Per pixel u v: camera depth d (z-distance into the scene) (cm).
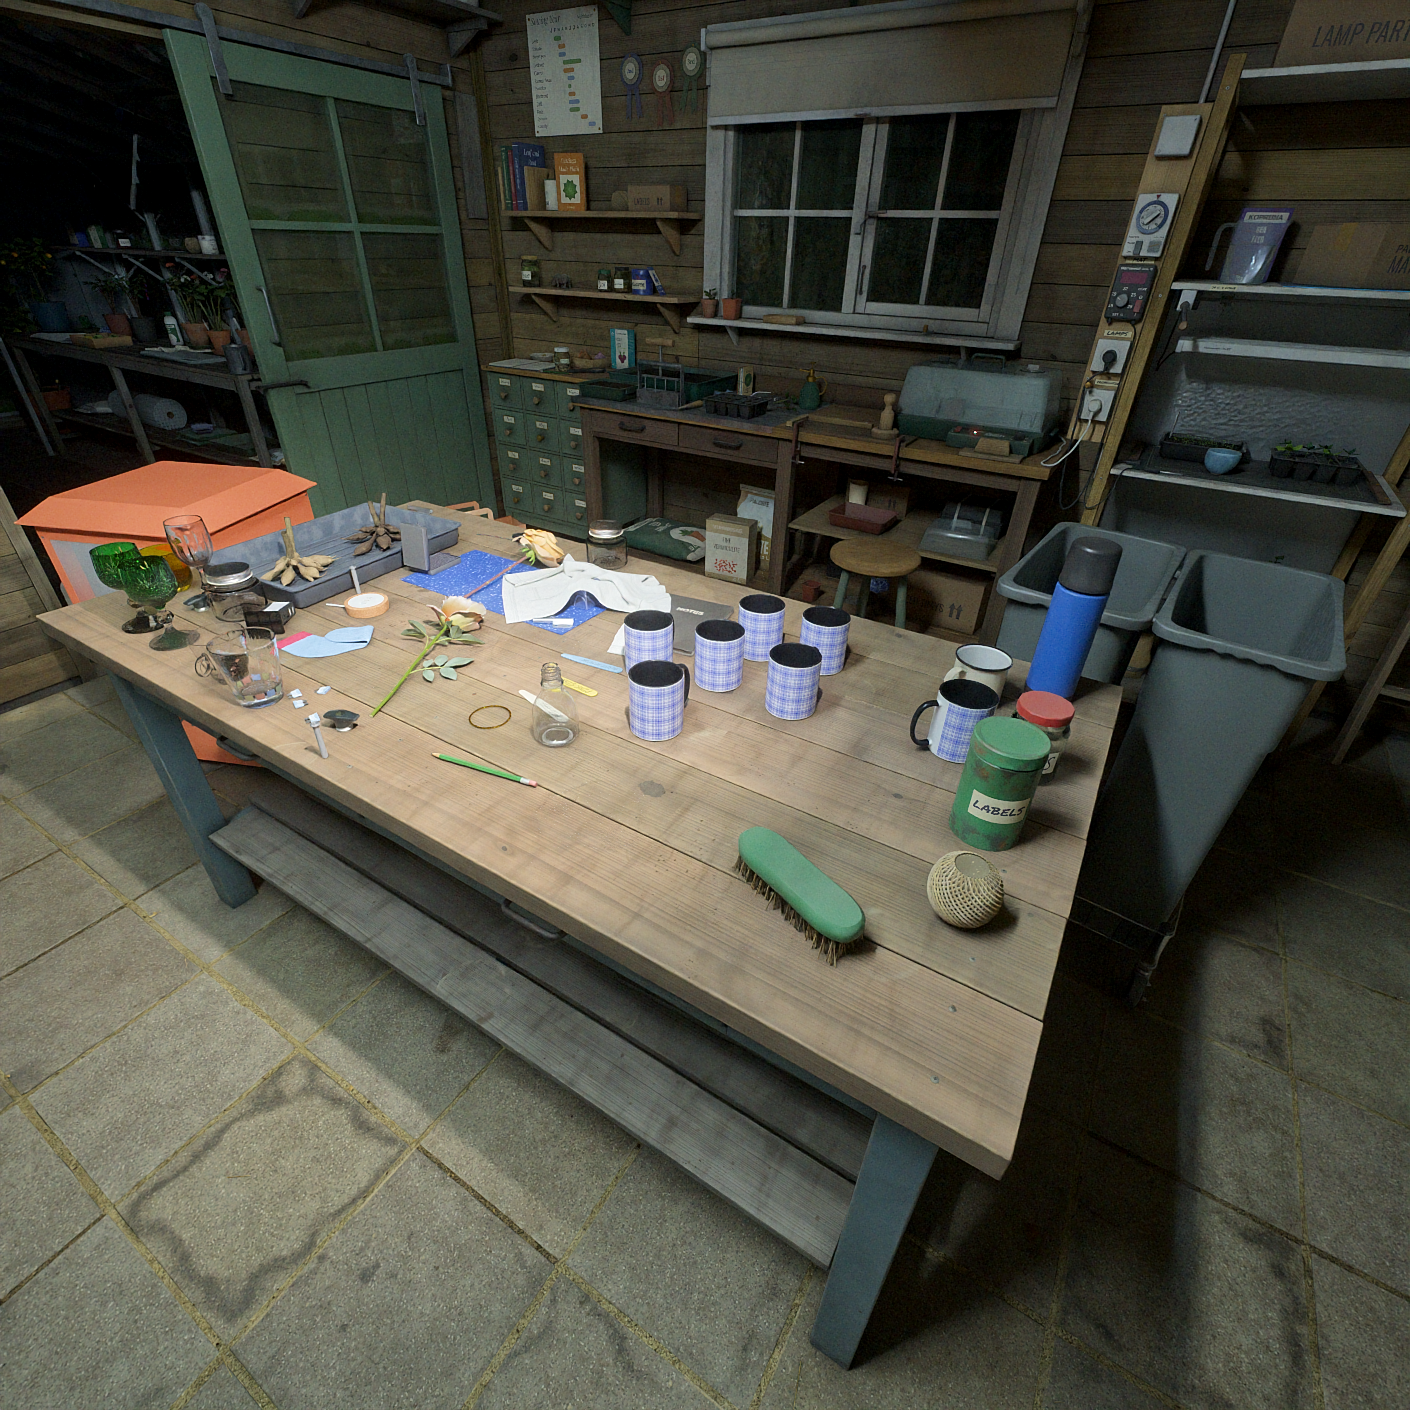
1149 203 188.5
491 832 89.9
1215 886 193.3
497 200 346.9
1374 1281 119.5
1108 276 239.1
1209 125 179.0
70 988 159.6
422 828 90.2
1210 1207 128.2
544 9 295.6
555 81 306.1
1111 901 159.0
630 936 77.0
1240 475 218.3
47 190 474.7
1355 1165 134.6
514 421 352.5
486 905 151.4
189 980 162.4
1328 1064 151.4
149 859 192.6
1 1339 109.3
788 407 288.6
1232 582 158.1
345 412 314.6
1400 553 196.5
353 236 295.5
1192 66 207.7
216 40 237.5
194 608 140.6
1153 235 191.2
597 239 329.1
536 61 306.5
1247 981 168.2
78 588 197.9
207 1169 129.7
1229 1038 155.9
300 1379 106.2
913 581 281.5
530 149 316.0
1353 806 222.6
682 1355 109.6
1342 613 132.8
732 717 112.8
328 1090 142.1
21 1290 114.4
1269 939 178.7
